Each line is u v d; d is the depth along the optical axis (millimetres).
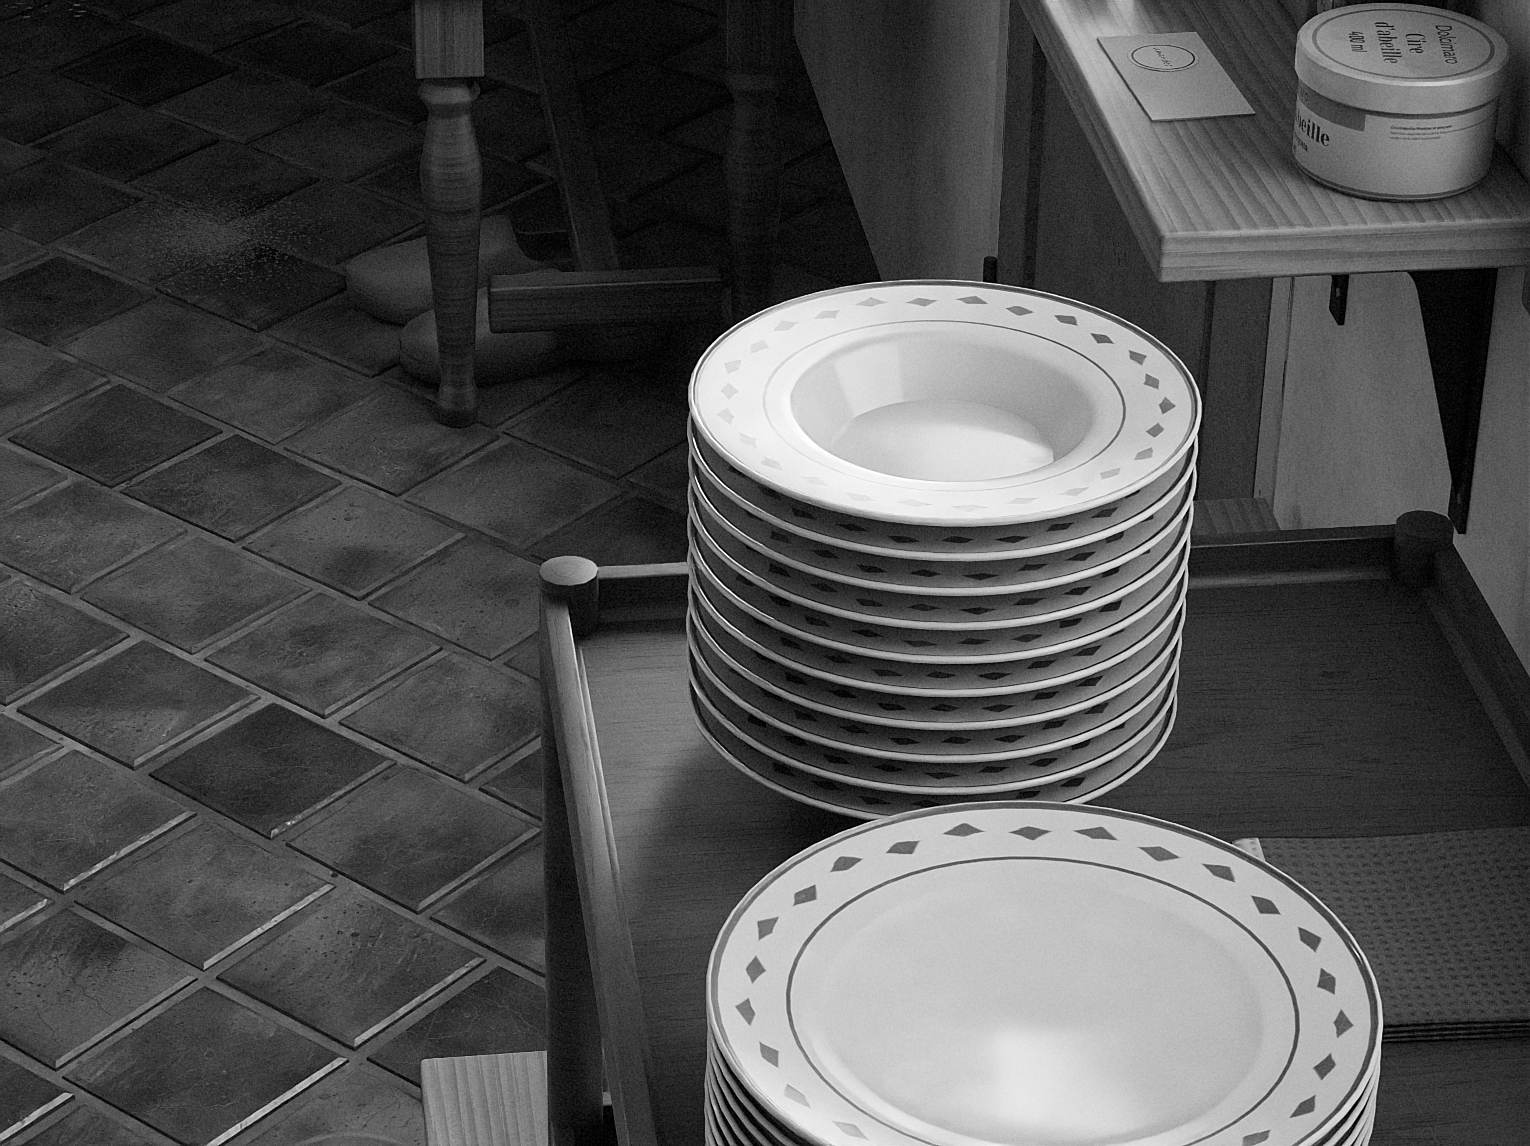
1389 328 2182
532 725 3282
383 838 3130
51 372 3833
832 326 1770
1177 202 1893
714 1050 1446
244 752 3239
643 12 4677
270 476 3655
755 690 1718
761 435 1678
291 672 3349
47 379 3820
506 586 3484
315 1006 2933
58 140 4324
